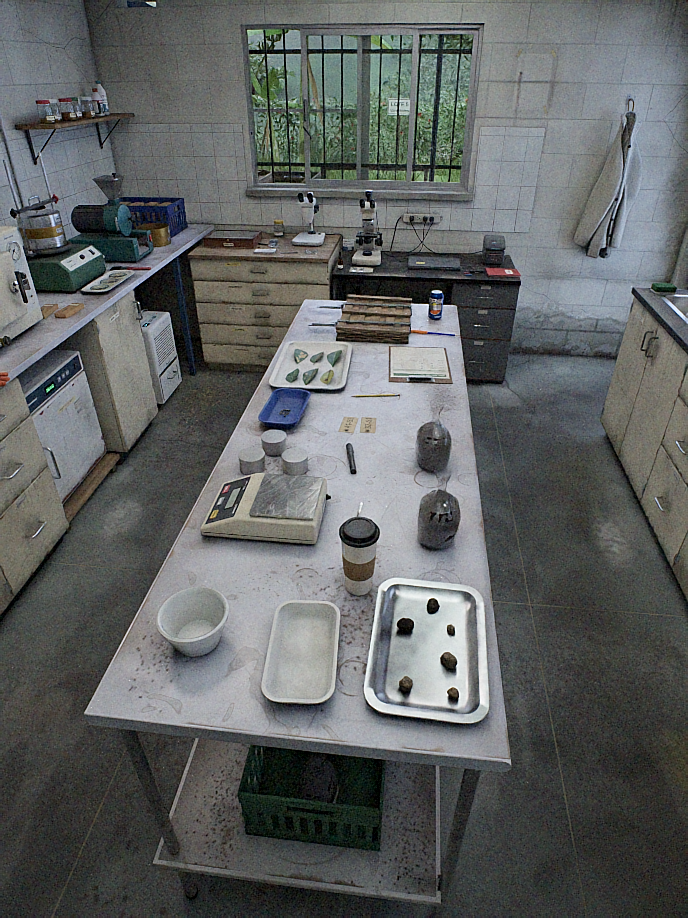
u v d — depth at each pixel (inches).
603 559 102.47
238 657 43.49
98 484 116.60
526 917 58.57
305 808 50.85
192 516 57.25
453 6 132.65
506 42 135.30
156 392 144.56
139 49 144.43
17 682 81.48
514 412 146.56
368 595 48.66
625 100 138.86
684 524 92.13
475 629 44.80
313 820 52.16
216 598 44.85
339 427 71.51
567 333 172.65
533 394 154.72
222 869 52.77
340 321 96.04
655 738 74.68
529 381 161.19
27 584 96.77
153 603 47.88
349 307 102.12
